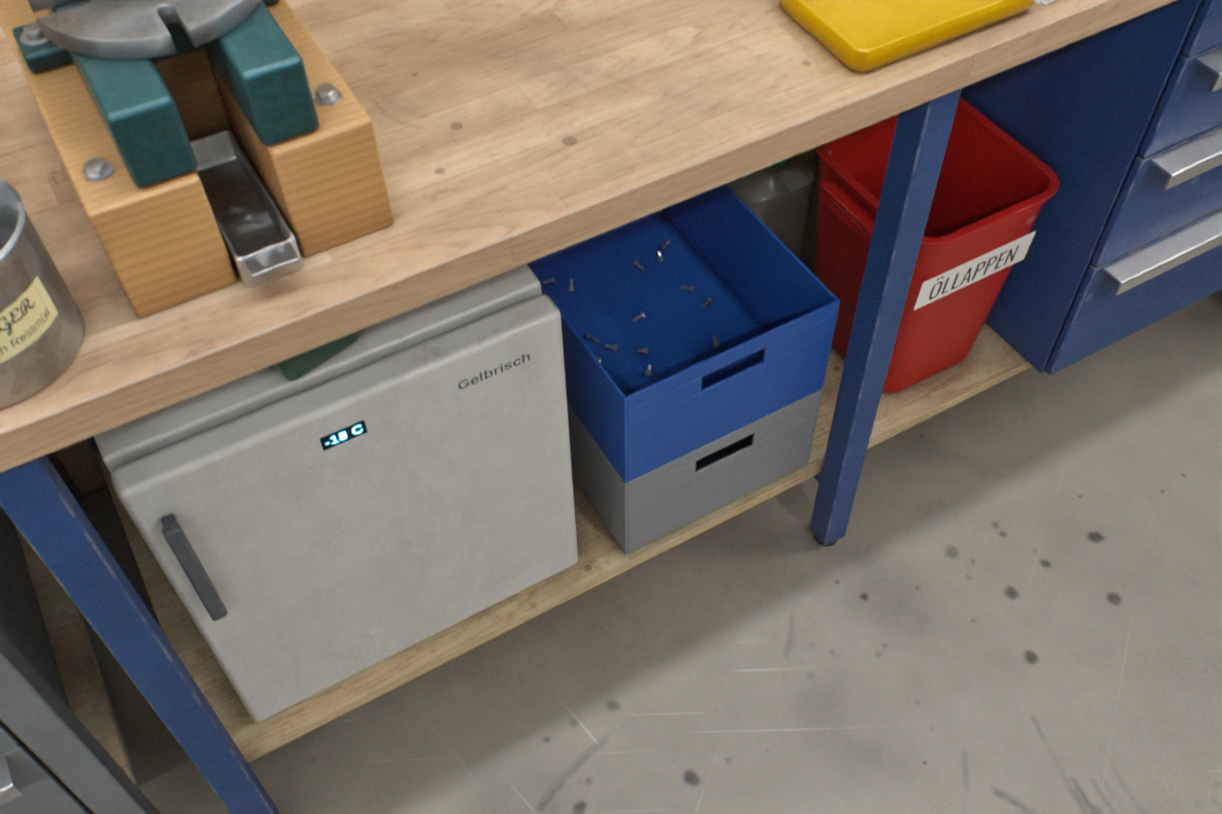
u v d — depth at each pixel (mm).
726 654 1662
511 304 1177
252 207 918
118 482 1032
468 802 1535
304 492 1144
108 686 1646
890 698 1618
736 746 1577
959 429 1910
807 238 1952
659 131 976
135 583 1749
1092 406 1936
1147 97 1385
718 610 1706
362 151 845
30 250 763
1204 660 1649
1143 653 1657
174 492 1052
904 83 1017
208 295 863
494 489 1307
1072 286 1621
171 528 1045
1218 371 1979
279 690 1366
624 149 962
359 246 894
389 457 1173
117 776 1307
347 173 851
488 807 1530
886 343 1418
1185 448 1880
